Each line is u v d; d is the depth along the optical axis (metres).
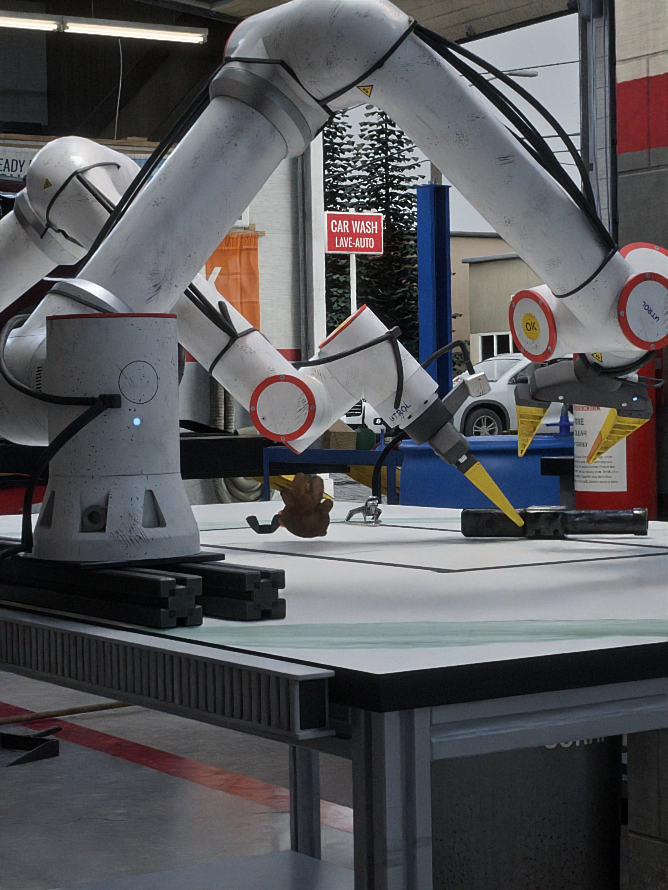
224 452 12.743
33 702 6.824
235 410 16.508
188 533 1.758
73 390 1.736
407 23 1.906
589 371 2.238
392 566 2.141
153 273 1.908
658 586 1.871
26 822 4.885
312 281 16.718
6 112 19.420
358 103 1.957
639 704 1.475
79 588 1.735
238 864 3.415
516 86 1.907
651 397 3.539
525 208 1.966
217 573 1.680
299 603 1.780
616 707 1.463
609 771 3.907
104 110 16.835
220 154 1.946
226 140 1.951
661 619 1.604
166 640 1.553
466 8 14.451
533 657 1.397
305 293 16.768
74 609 1.729
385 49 1.888
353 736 1.368
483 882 3.842
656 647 1.459
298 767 3.490
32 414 1.817
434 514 3.036
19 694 7.016
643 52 3.634
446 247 12.407
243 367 2.366
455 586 1.908
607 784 3.902
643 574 1.994
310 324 16.765
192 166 1.941
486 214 1.982
